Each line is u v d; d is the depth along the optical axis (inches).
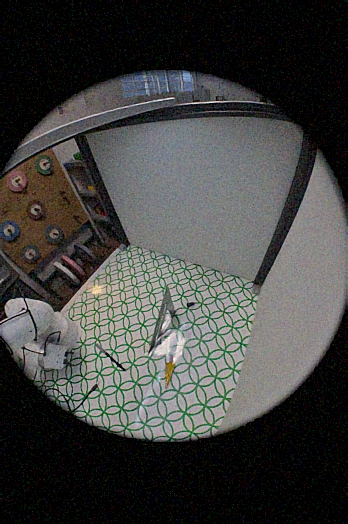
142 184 22.32
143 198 24.16
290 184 13.68
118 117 8.94
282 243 17.11
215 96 179.30
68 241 74.52
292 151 11.74
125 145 18.99
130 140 18.19
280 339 9.60
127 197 25.65
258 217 17.69
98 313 25.72
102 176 24.82
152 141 17.14
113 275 30.70
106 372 19.63
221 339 20.55
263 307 17.92
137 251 34.19
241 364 18.16
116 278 30.10
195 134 14.66
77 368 20.25
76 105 56.33
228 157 14.81
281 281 13.81
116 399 17.36
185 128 14.65
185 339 21.28
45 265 67.18
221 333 21.06
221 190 17.61
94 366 20.28
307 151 10.28
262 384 9.38
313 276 7.75
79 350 21.96
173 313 23.82
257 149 13.09
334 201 6.71
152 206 24.46
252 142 12.89
